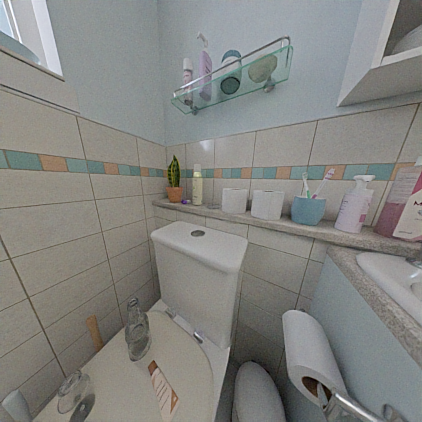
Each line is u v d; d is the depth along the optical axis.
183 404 0.259
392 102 0.297
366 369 0.176
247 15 0.406
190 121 0.601
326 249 0.322
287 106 0.400
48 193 0.354
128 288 0.621
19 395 0.302
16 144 0.300
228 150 0.525
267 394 0.375
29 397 0.373
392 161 0.311
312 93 0.365
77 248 0.426
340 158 0.357
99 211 0.469
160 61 0.619
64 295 0.413
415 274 0.200
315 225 0.339
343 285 0.245
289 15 0.356
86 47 0.387
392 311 0.152
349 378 0.201
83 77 0.390
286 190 0.444
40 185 0.340
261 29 0.395
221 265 0.284
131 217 0.585
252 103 0.450
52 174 0.356
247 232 0.430
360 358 0.187
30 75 0.303
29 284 0.345
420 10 0.230
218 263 0.289
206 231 0.449
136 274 0.651
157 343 0.354
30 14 0.356
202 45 0.499
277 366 0.479
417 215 0.246
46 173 0.346
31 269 0.345
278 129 0.420
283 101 0.403
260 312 0.469
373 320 0.176
